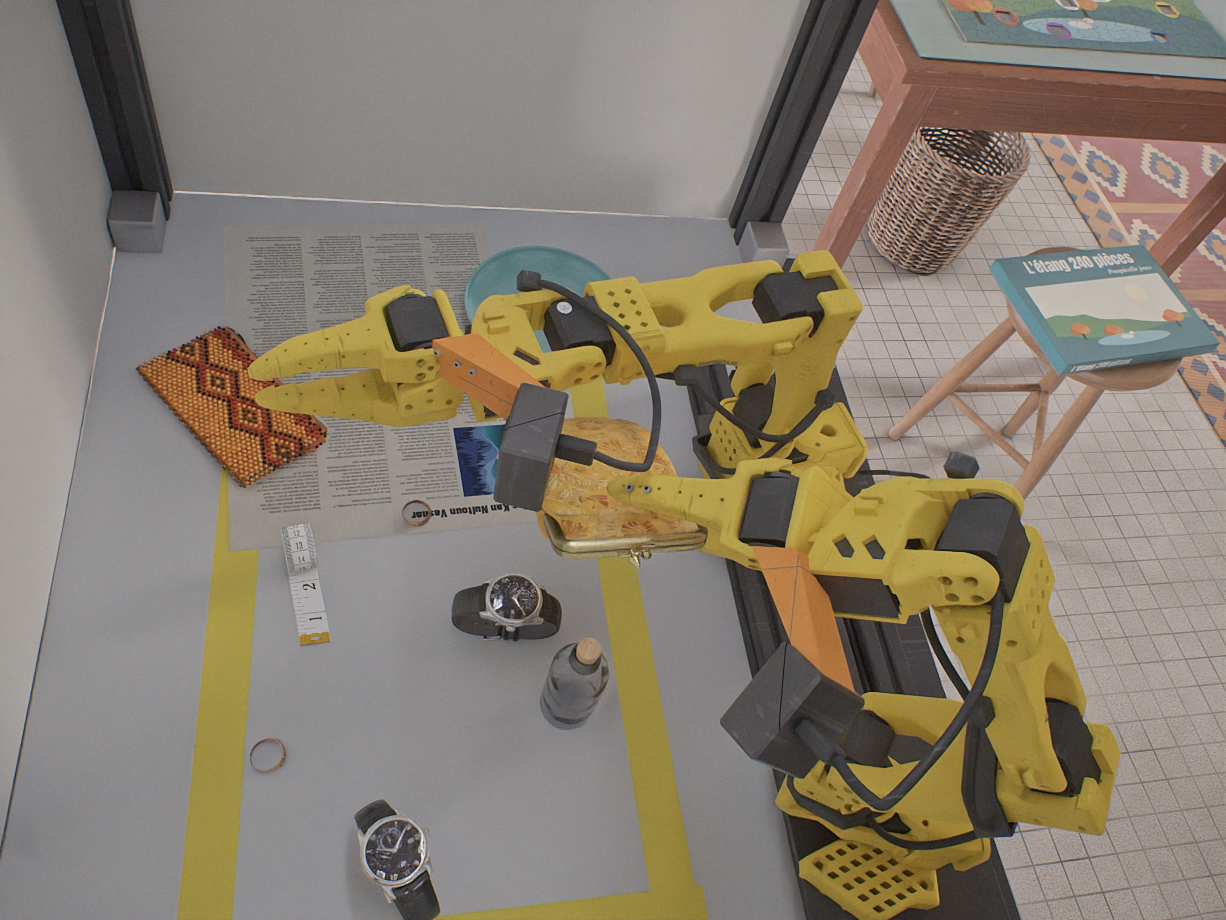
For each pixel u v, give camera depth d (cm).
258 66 81.6
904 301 219.0
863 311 214.7
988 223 240.6
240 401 77.8
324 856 62.1
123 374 78.9
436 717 68.3
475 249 93.9
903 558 39.8
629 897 64.1
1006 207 245.6
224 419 76.9
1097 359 148.7
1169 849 158.0
